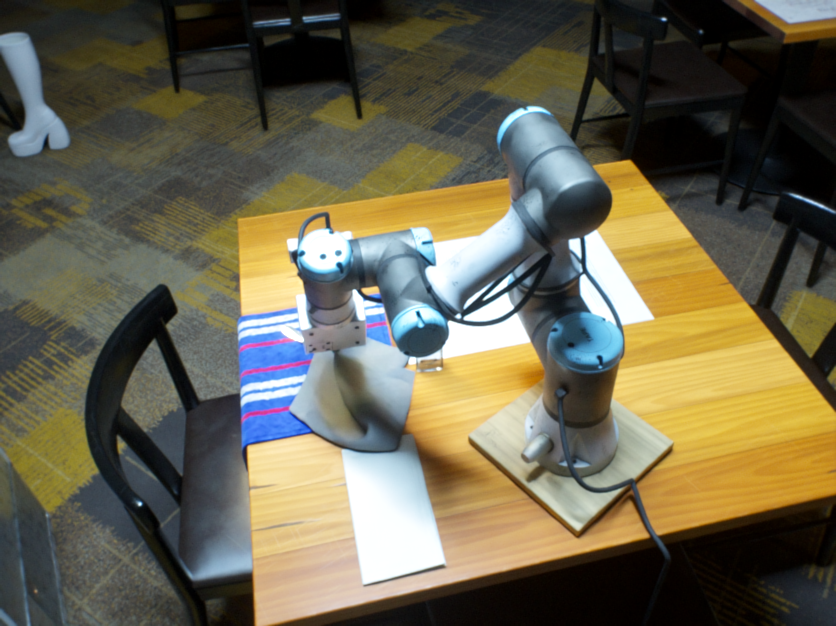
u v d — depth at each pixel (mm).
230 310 2358
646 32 2200
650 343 1173
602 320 896
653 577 1170
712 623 1117
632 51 2637
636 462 986
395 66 3672
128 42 3988
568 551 911
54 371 2180
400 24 4070
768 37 3808
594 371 856
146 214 2771
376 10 4234
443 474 1000
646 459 989
